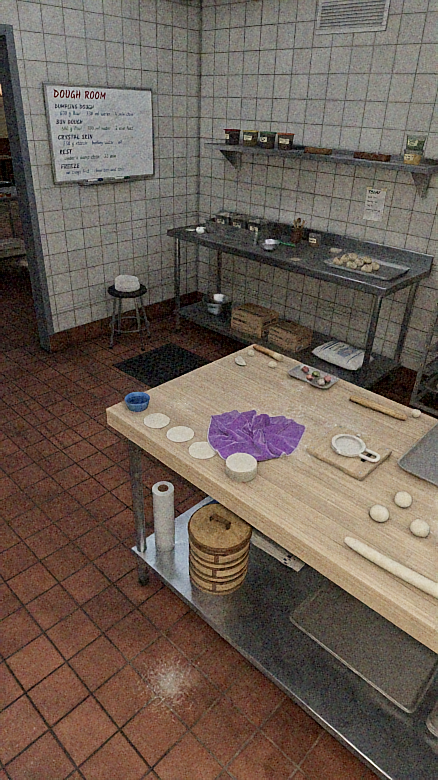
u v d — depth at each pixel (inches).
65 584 78.67
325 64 123.69
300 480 51.98
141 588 78.65
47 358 147.74
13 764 56.29
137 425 59.74
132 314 169.07
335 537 45.14
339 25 117.64
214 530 66.71
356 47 116.96
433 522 47.20
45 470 102.95
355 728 54.24
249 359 76.54
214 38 143.67
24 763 56.46
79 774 55.79
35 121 122.00
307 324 157.02
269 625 65.23
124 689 64.63
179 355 151.77
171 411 62.75
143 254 163.12
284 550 73.26
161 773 56.28
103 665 67.36
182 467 54.68
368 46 114.98
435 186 115.85
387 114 117.61
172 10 137.17
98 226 146.74
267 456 54.42
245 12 133.78
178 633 72.07
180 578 71.33
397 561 42.90
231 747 59.01
